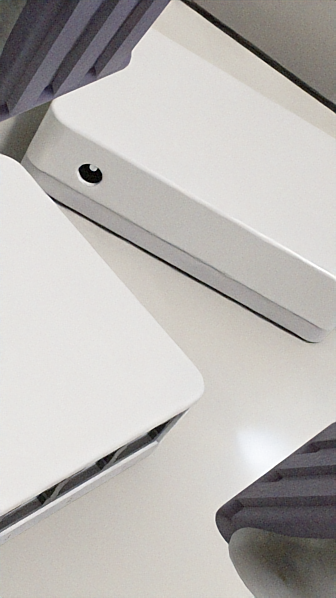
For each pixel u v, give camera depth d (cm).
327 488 6.8
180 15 35.0
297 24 38.6
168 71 26.7
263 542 7.2
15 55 6.9
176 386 18.3
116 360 18.0
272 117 27.9
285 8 38.5
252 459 21.3
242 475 20.9
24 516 16.5
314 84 39.6
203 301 24.3
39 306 18.0
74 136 22.7
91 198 23.7
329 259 24.2
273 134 27.2
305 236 24.4
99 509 18.4
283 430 22.5
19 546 17.0
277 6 38.5
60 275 18.8
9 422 15.8
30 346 17.2
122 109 24.1
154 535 18.6
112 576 17.5
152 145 23.7
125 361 18.1
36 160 23.4
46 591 16.7
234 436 21.6
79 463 16.0
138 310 19.3
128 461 18.7
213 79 27.7
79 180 23.4
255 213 23.9
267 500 7.4
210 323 23.8
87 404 16.9
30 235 19.2
